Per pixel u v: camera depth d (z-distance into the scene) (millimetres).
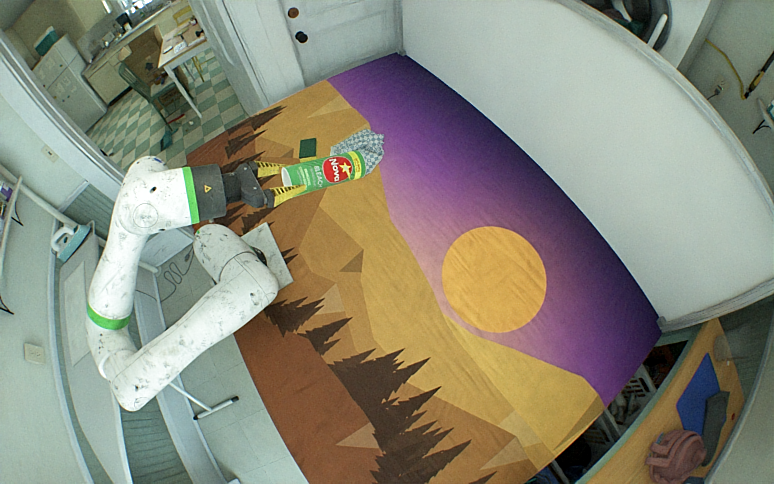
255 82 1368
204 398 1373
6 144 443
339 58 1494
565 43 618
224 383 1414
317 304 860
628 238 768
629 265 806
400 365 769
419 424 693
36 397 387
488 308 818
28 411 306
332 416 716
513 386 714
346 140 1126
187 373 1438
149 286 1623
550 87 770
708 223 449
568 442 615
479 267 874
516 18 705
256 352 804
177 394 1316
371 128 1154
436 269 882
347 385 753
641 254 736
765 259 262
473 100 1162
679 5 309
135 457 729
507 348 763
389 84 1279
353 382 756
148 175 367
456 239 920
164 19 2622
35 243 703
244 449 1245
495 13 760
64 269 820
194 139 2310
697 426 396
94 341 418
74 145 799
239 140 1197
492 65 936
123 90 2998
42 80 1615
